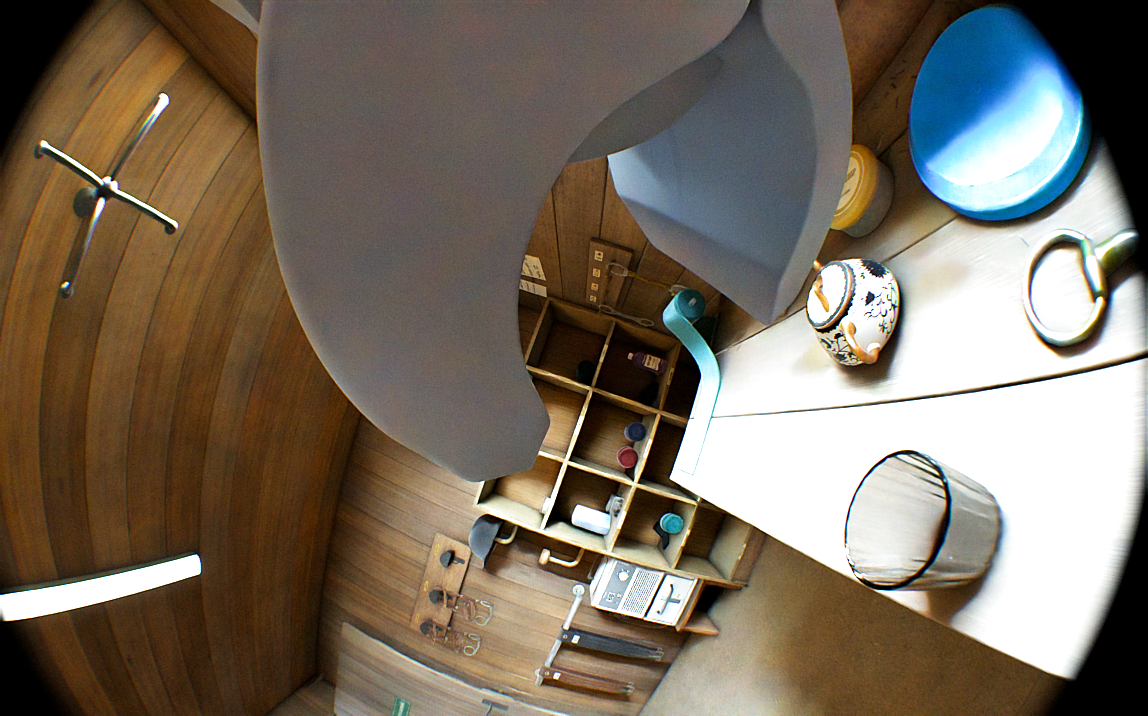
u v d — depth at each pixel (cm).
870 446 20.6
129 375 48.0
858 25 13.1
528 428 6.1
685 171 7.2
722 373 63.8
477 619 173.8
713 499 48.7
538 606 173.4
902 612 48.3
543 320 163.9
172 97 28.3
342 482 191.6
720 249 7.7
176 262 57.1
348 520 186.4
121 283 38.9
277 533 132.7
